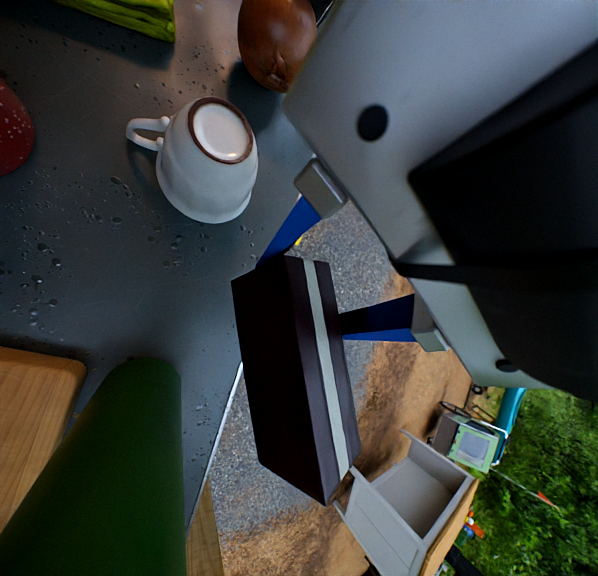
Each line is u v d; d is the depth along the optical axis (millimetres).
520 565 5906
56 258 130
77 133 126
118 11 118
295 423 88
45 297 130
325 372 96
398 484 1964
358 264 1607
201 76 162
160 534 61
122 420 96
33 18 104
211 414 211
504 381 65
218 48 165
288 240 87
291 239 86
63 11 111
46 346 133
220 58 167
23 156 109
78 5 110
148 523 61
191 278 184
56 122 120
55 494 59
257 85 189
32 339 128
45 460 123
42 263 127
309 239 1315
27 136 107
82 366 142
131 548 52
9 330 121
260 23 131
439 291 54
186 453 201
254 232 211
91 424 92
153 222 161
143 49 138
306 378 84
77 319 141
